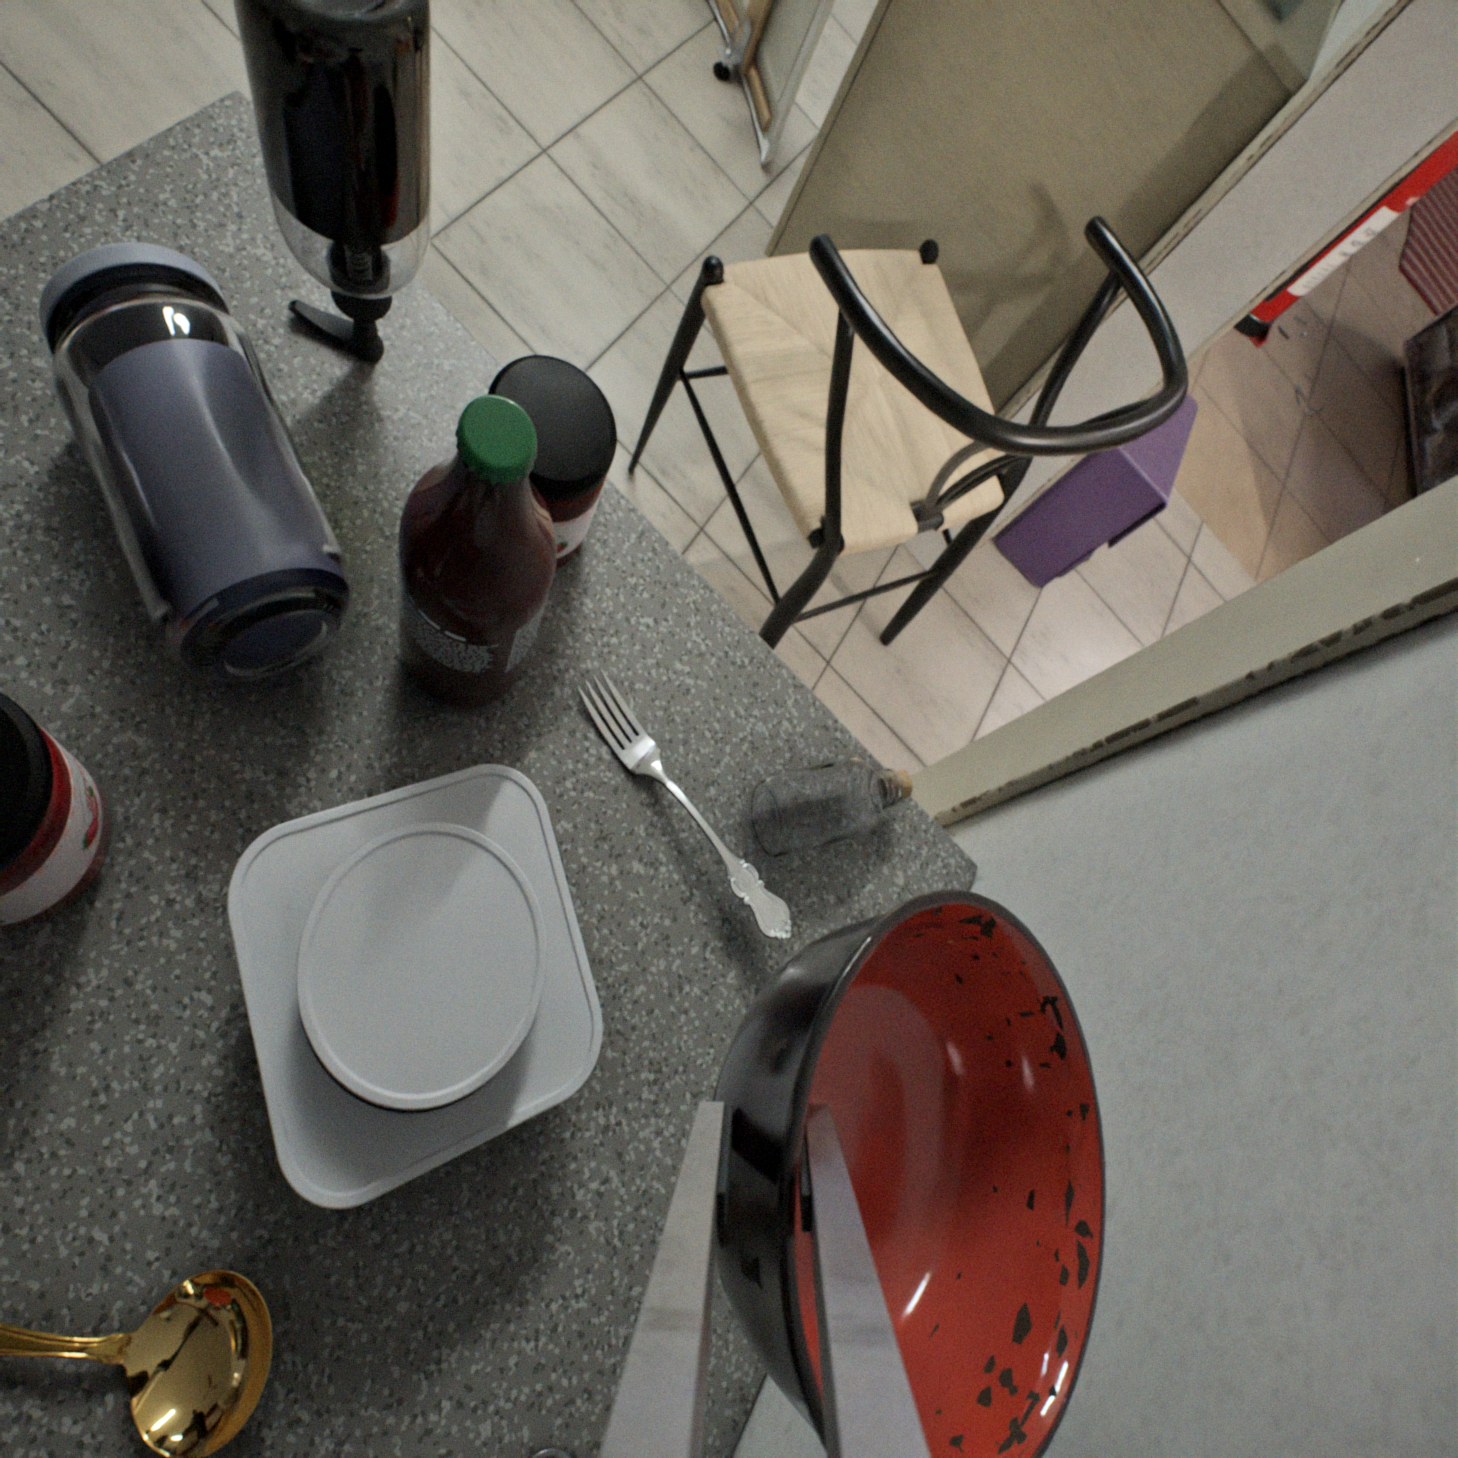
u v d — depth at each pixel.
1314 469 2.572
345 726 0.395
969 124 1.335
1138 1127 0.301
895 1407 0.106
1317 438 2.628
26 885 0.293
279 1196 0.338
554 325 1.577
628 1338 0.376
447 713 0.416
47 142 1.287
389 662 0.411
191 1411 0.307
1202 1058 0.295
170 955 0.344
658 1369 0.112
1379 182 0.988
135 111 1.356
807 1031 0.179
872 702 1.651
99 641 0.363
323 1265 0.338
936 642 1.760
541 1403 0.356
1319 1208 0.231
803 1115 0.167
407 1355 0.342
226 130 0.448
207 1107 0.336
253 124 0.456
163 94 1.382
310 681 0.394
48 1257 0.306
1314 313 2.839
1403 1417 0.188
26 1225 0.306
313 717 0.390
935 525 1.245
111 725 0.357
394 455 0.439
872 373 1.258
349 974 0.297
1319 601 0.375
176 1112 0.332
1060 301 1.428
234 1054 0.344
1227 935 0.319
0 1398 0.292
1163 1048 0.313
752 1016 0.206
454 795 0.349
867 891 0.487
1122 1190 0.290
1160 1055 0.312
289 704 0.387
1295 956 0.287
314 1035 0.287
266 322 0.430
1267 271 1.108
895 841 0.504
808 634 1.630
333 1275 0.339
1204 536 2.247
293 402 0.425
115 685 0.361
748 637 0.500
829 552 1.147
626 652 0.464
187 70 1.411
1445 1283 0.197
